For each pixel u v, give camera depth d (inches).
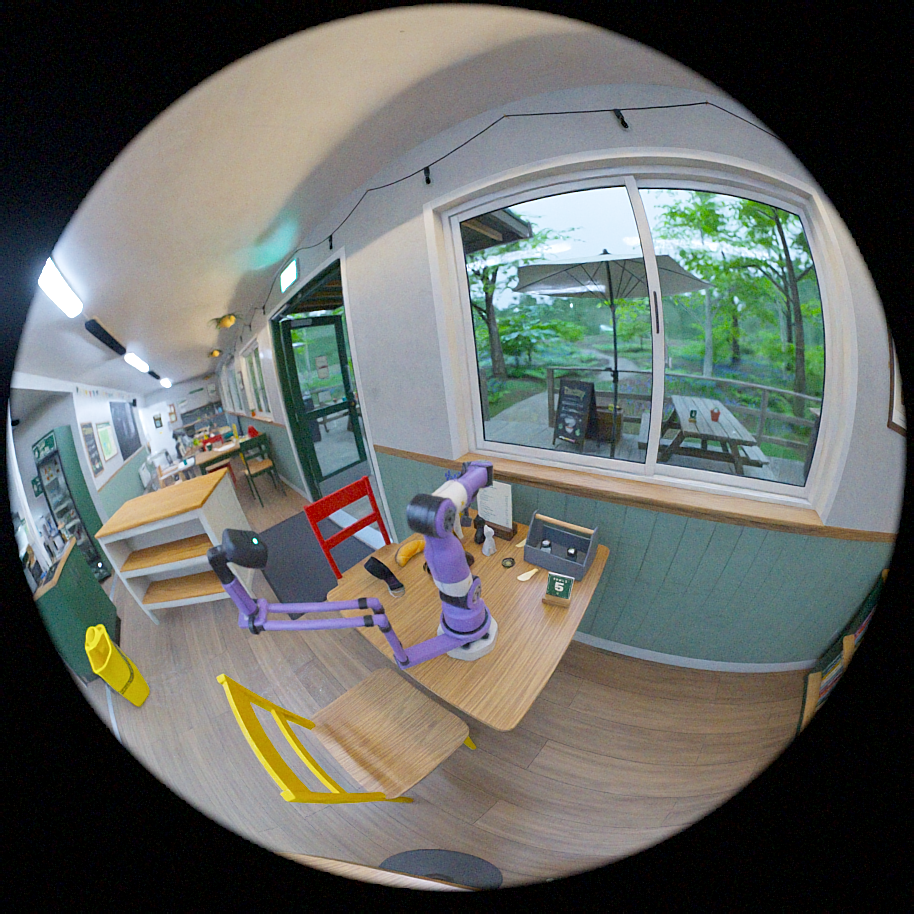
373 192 37.67
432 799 16.44
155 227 16.99
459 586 18.45
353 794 8.67
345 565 75.83
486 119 20.31
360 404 61.32
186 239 28.39
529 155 21.33
